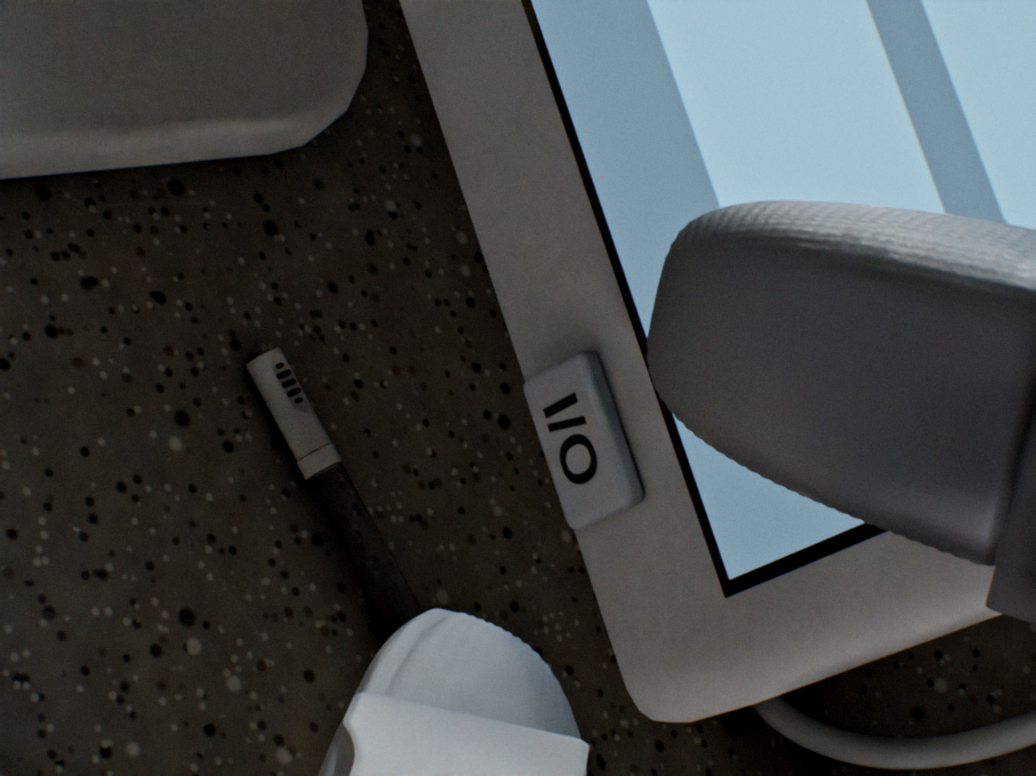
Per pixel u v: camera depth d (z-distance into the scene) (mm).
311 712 390
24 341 379
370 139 450
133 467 384
